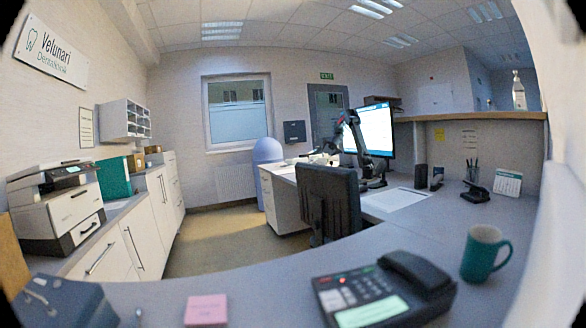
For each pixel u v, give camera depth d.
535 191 0.441
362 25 2.495
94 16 0.689
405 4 1.750
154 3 1.279
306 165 0.879
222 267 1.556
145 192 1.326
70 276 0.287
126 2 0.922
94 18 0.702
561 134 0.127
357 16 2.237
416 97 3.971
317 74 3.591
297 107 3.511
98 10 0.707
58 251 0.289
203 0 1.550
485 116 0.595
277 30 2.616
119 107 1.220
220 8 1.797
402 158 1.290
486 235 0.264
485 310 0.163
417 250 0.404
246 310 0.292
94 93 1.026
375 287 0.275
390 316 0.195
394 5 1.844
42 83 0.360
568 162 0.088
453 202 0.625
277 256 1.721
